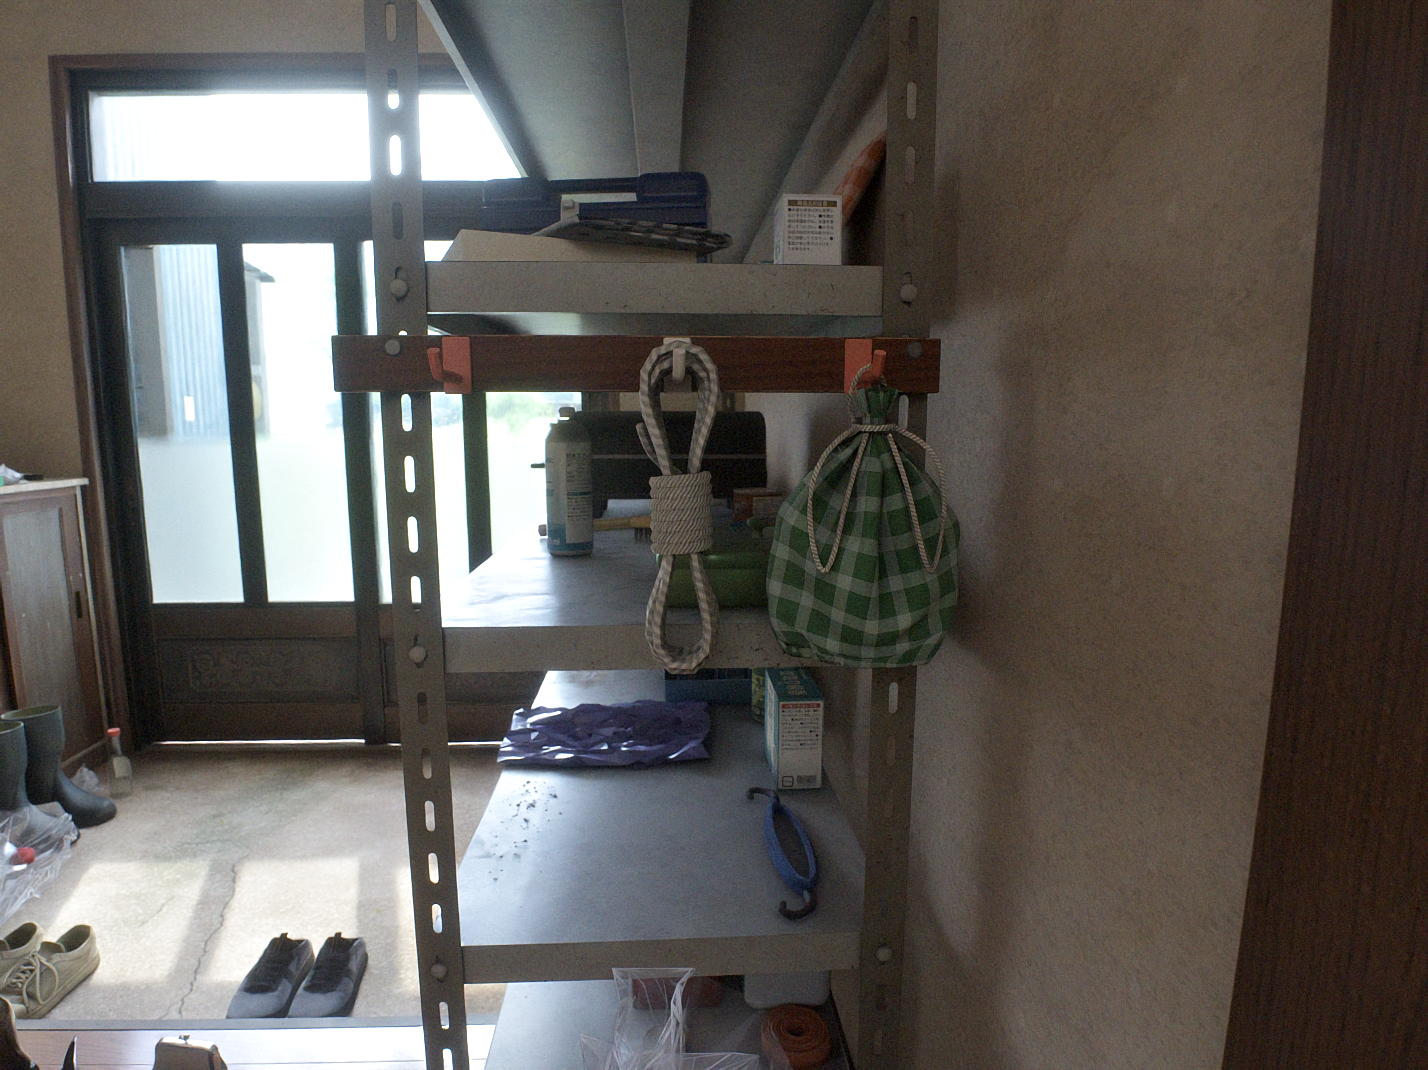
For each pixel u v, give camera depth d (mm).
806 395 1494
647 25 787
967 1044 704
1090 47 486
